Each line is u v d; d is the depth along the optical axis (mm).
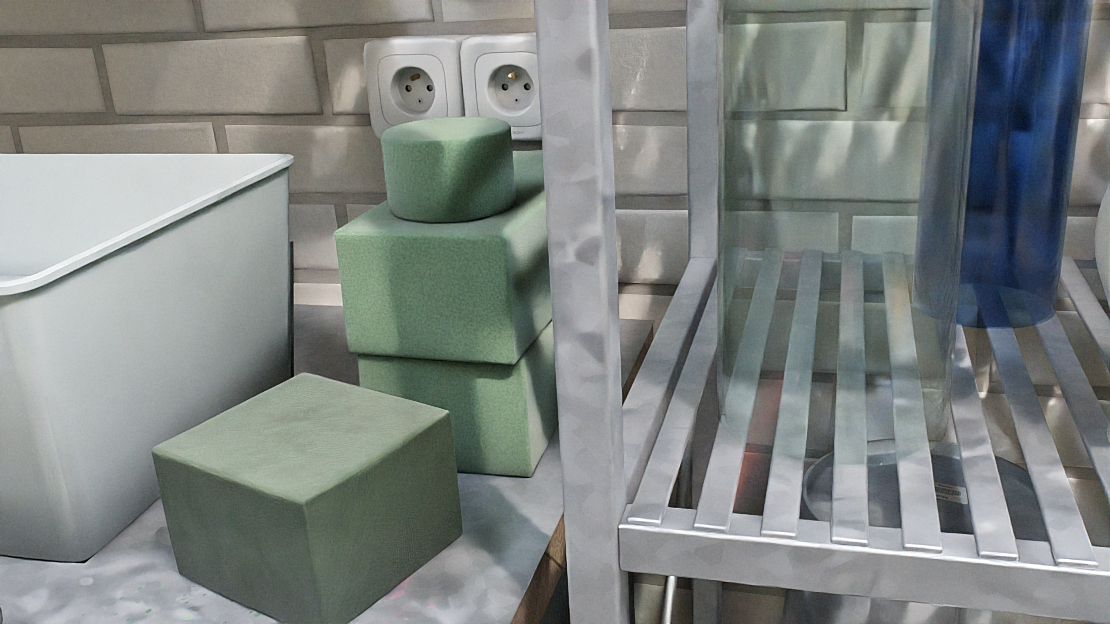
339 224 971
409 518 553
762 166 848
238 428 561
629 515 479
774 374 912
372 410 574
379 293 628
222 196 673
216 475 519
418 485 555
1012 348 630
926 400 881
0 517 588
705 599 949
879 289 810
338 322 933
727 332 906
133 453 620
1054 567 430
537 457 665
